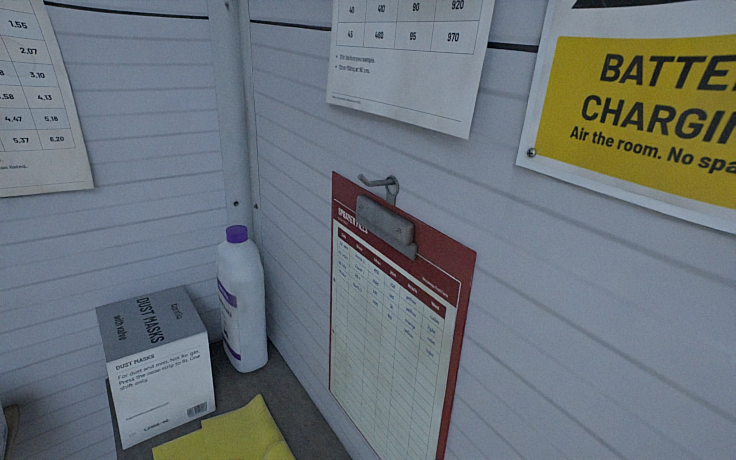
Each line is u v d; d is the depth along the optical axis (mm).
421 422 464
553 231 296
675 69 221
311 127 555
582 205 275
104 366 773
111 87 628
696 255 231
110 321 657
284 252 717
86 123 628
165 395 647
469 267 361
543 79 277
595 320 283
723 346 232
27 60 574
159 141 687
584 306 287
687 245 233
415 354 449
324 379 676
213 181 755
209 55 680
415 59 365
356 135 473
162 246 749
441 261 389
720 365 235
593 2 245
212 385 685
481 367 379
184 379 654
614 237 263
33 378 721
